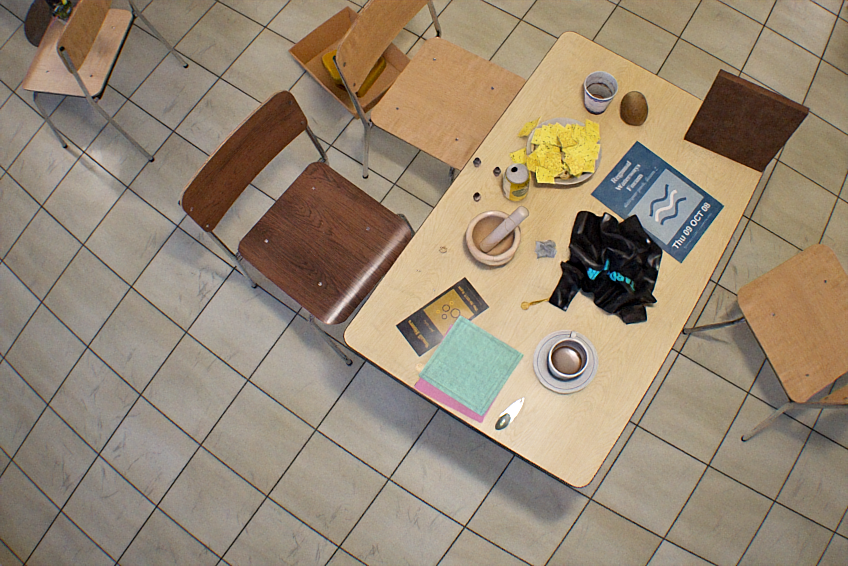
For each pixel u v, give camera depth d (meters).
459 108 2.326
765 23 2.993
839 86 2.861
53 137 2.834
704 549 2.145
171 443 2.327
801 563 2.092
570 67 2.040
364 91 2.840
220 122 2.838
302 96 2.876
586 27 2.985
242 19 3.042
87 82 2.410
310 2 3.067
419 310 1.768
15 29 3.092
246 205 2.691
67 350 2.460
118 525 2.194
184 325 2.504
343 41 1.982
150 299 2.544
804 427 2.300
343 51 1.998
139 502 2.234
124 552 2.153
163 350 2.466
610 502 2.233
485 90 2.351
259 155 2.009
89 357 2.451
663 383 2.393
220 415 2.372
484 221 1.779
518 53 2.936
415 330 1.748
